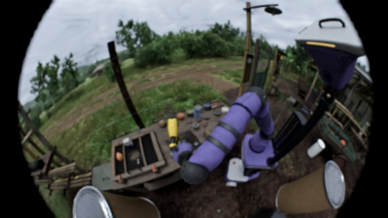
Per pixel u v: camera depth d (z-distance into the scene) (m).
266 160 0.471
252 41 34.764
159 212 0.644
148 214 0.462
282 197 0.491
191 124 1.005
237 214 0.588
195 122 0.965
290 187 0.495
